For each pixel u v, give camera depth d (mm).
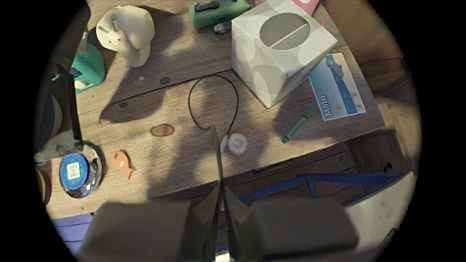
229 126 327
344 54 358
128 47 295
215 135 146
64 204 299
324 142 318
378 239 289
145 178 309
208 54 360
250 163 312
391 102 657
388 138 721
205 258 52
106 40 288
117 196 303
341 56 356
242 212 79
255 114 331
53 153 165
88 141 325
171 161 315
